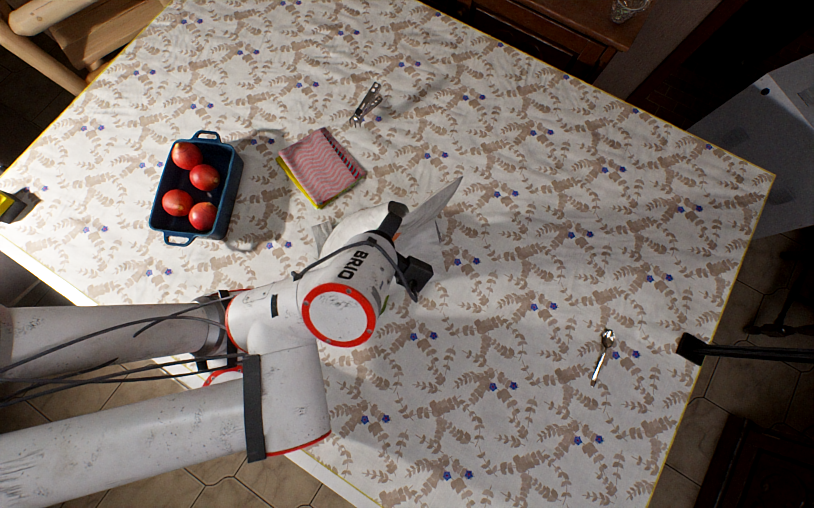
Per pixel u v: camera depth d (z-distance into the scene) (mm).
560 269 899
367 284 349
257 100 1022
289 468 1448
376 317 344
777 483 1208
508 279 893
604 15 995
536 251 911
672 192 951
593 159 975
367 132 996
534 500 774
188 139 907
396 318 870
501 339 857
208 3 1108
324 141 976
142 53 1062
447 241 918
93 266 903
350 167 959
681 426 1485
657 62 1419
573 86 1032
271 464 1451
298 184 946
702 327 864
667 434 806
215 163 961
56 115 1853
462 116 1008
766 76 1194
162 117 1008
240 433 344
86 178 962
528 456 795
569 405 821
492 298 882
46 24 1184
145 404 351
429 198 653
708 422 1489
